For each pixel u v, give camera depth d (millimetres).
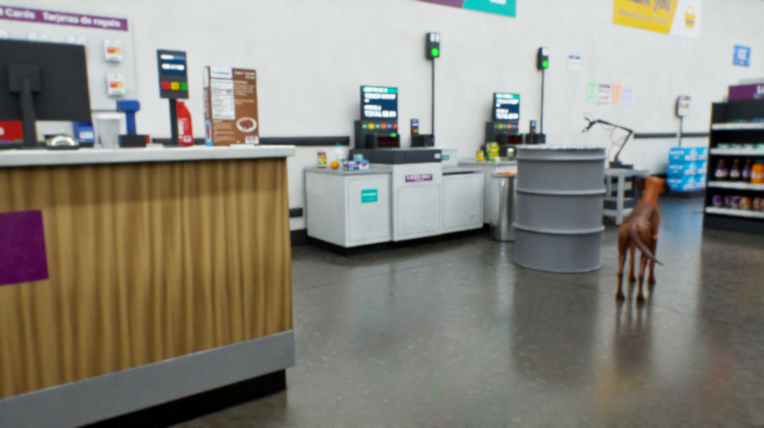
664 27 7744
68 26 3504
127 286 1625
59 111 1718
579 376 2094
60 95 1715
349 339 2505
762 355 2270
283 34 4391
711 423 1744
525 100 6193
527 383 2040
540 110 6367
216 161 1740
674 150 7833
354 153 4781
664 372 2120
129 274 1624
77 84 1739
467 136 5721
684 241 4674
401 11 5046
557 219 3627
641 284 2973
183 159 1651
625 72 7308
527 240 3785
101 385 1610
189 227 1713
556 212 3623
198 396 1834
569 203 3596
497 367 2184
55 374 1538
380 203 4317
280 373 2009
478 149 5839
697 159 7955
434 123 5338
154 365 1694
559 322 2698
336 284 3444
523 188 3780
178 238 1697
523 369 2162
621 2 7063
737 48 9170
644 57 7540
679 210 6550
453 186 4735
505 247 4516
